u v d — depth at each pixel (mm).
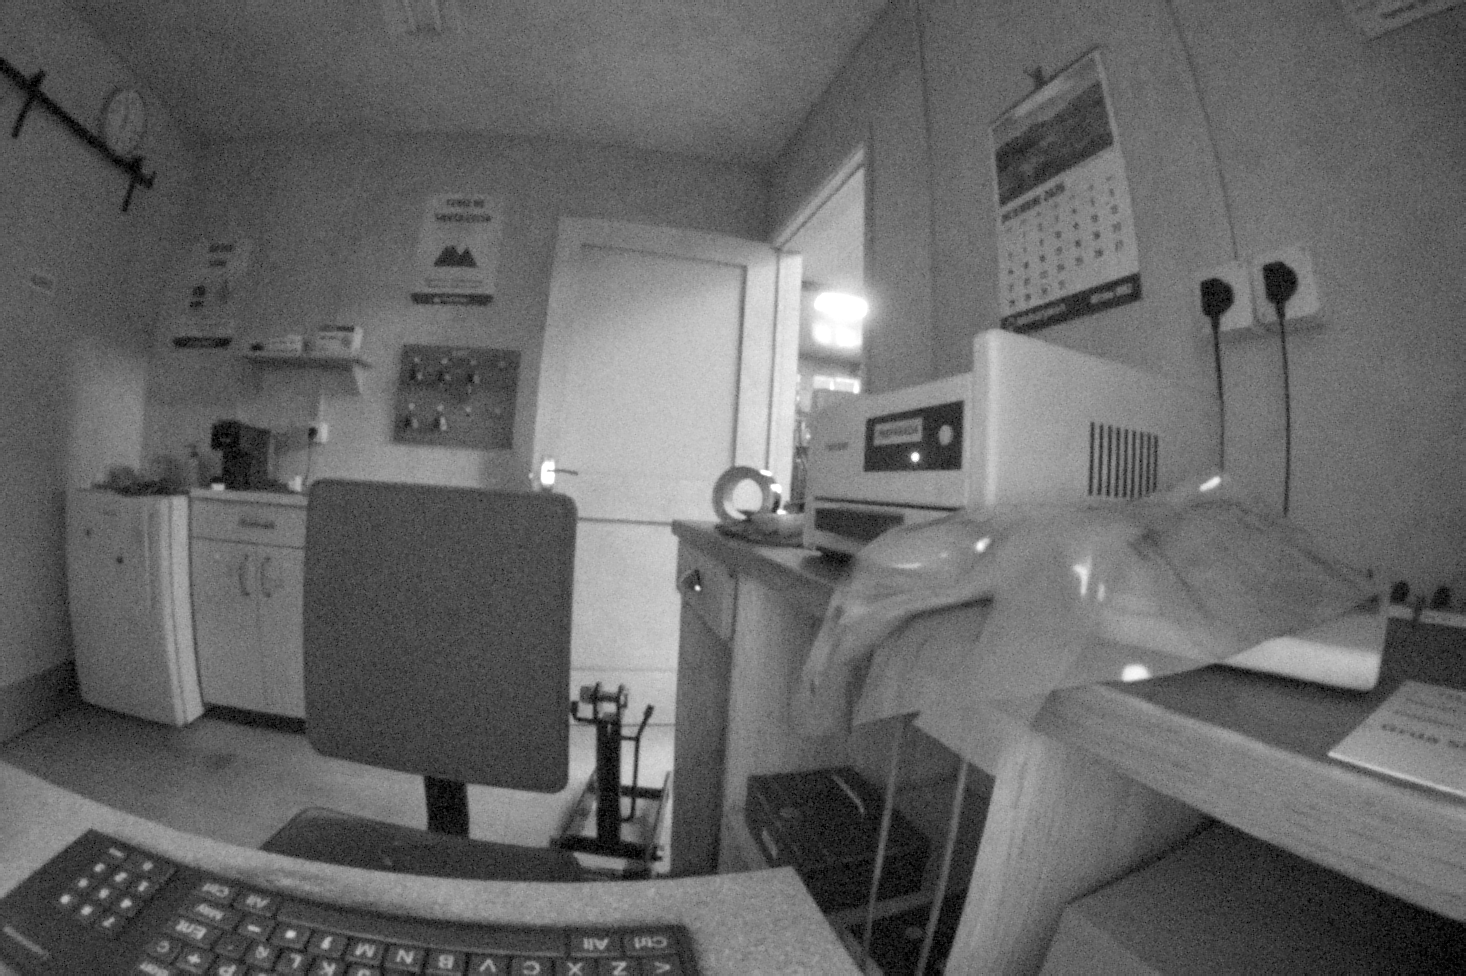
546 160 2253
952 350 1161
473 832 1359
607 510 2236
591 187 2311
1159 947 220
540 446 2163
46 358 1071
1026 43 858
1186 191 590
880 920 548
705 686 1329
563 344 2178
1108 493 436
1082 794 313
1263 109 440
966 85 1065
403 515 742
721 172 2462
